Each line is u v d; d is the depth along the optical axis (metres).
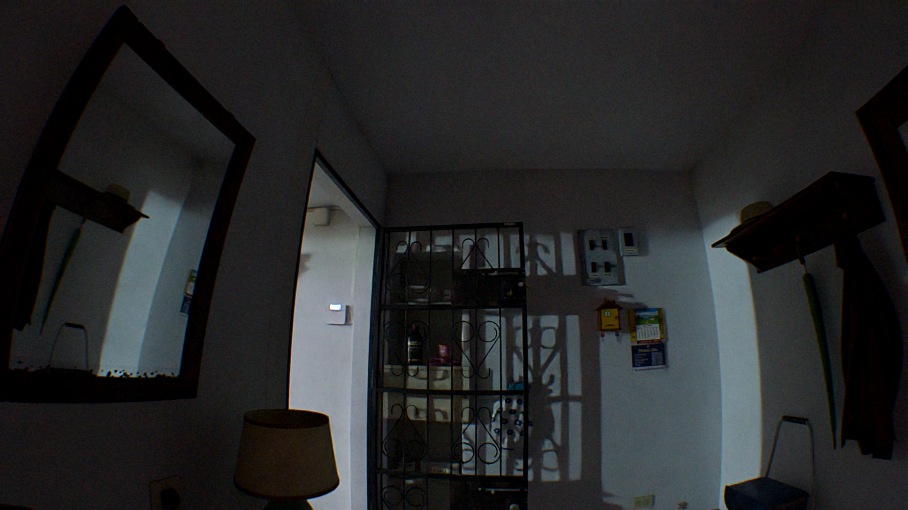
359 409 1.833
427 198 2.176
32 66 0.259
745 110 1.408
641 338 1.801
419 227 2.021
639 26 1.070
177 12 0.536
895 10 0.448
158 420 0.523
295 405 1.938
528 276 1.980
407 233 2.124
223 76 0.727
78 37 0.327
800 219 1.079
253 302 0.889
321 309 2.094
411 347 1.935
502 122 1.714
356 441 1.782
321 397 1.941
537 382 1.812
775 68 1.106
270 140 0.965
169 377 0.558
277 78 0.970
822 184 0.795
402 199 2.192
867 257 0.769
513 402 1.753
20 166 0.274
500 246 2.045
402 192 2.206
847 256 0.797
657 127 1.659
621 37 1.134
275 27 0.919
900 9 0.427
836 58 0.774
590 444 1.686
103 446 0.384
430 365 1.875
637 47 1.170
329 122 1.370
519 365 1.848
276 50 0.944
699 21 0.991
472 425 1.780
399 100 1.549
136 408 0.476
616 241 1.985
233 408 0.759
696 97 1.395
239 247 0.837
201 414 0.646
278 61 0.964
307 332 2.061
